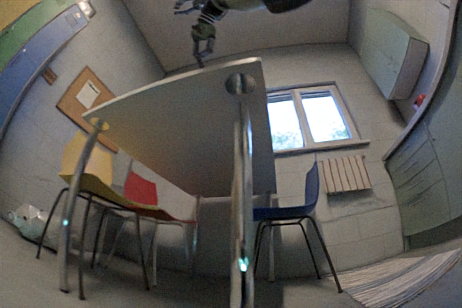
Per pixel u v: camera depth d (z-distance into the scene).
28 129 0.761
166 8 1.972
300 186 1.424
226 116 0.599
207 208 1.536
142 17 2.038
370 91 1.709
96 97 1.553
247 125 0.382
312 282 0.861
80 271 0.349
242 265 0.238
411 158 0.870
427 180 0.680
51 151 1.018
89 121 0.598
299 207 0.817
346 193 1.277
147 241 1.496
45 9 0.363
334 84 1.980
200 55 0.540
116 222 1.674
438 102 0.500
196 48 0.540
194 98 0.524
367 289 0.463
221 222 1.440
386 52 1.115
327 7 1.840
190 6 1.990
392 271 0.542
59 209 1.016
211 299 0.654
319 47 2.374
